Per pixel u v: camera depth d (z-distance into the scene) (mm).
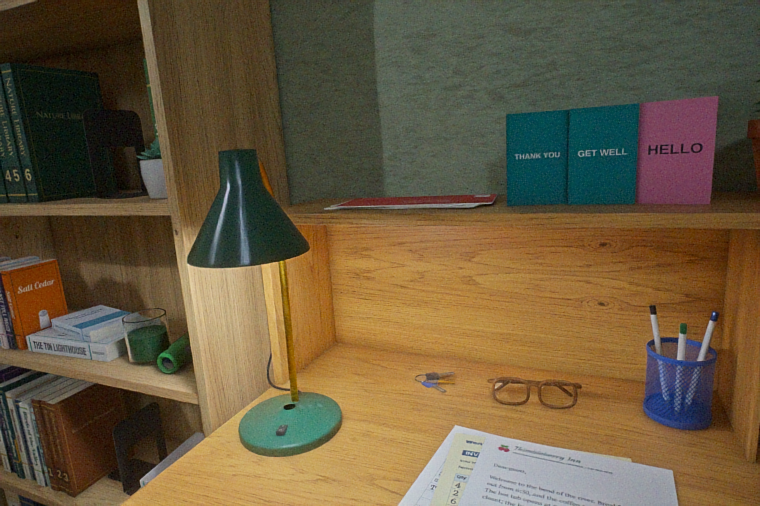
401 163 888
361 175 926
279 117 952
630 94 718
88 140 898
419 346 933
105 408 1154
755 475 557
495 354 873
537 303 822
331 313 989
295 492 578
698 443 619
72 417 1082
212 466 637
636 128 609
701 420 645
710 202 600
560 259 791
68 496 1097
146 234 1175
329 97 919
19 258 1132
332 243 964
